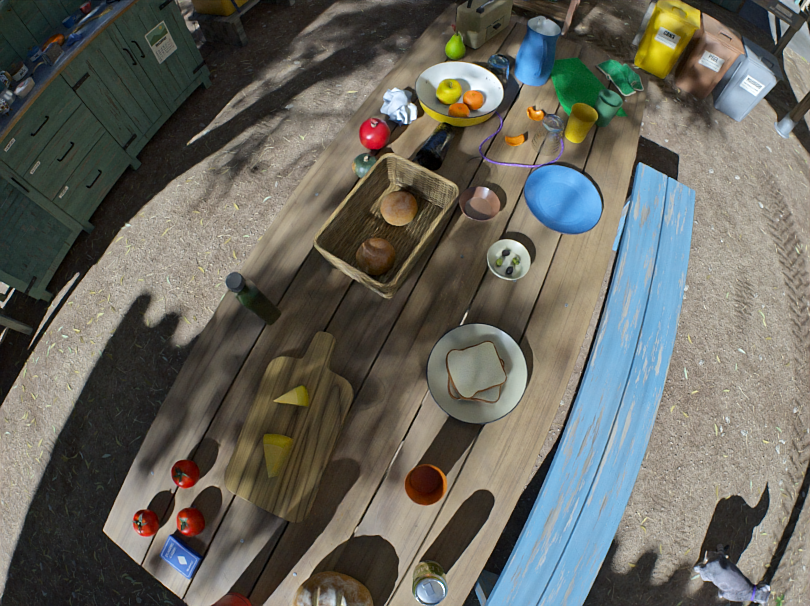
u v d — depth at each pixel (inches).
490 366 32.33
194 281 69.45
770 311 64.65
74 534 52.97
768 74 65.12
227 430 32.08
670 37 74.69
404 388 33.14
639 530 53.09
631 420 42.72
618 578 50.54
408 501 30.03
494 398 31.81
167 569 27.64
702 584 48.38
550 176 39.54
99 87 58.94
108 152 68.70
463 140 41.65
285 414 31.86
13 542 50.83
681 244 50.36
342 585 25.65
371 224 38.01
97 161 67.04
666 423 58.80
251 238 72.05
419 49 47.40
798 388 58.81
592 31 93.60
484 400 31.76
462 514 29.55
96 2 55.57
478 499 29.93
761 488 53.07
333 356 34.16
